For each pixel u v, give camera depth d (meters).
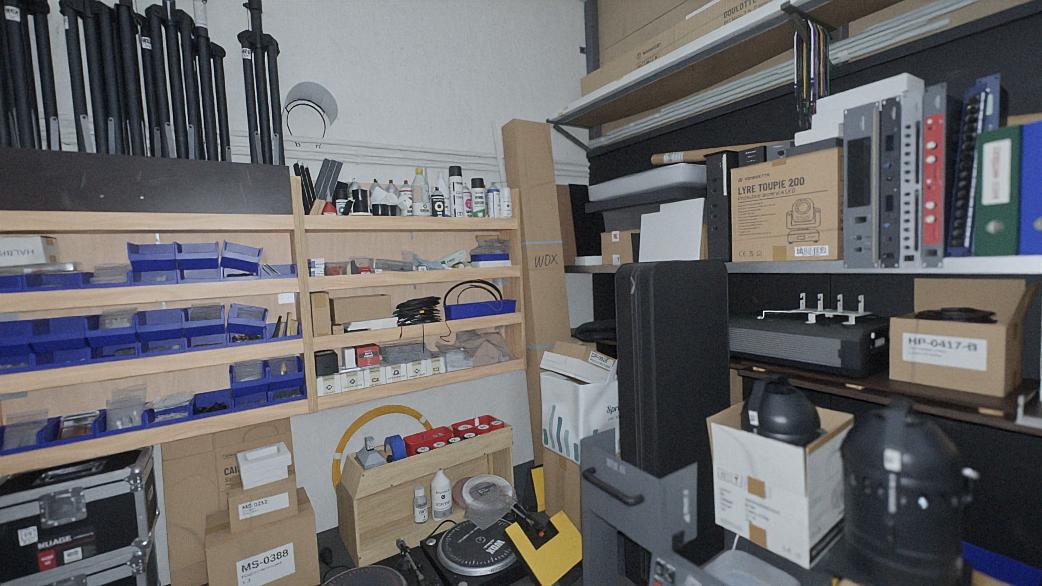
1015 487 1.313
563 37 2.640
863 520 0.971
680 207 1.912
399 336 1.960
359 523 1.872
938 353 1.224
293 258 1.823
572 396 1.840
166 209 1.512
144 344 1.560
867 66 1.526
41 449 1.369
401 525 1.922
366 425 2.086
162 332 1.534
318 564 1.621
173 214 1.522
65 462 1.396
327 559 1.740
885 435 0.920
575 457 1.818
